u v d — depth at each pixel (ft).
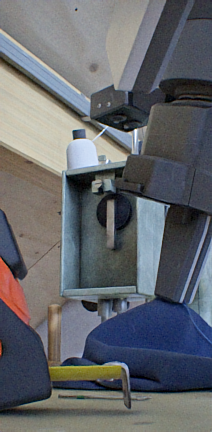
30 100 3.096
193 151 1.147
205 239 1.259
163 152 1.193
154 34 0.351
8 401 0.577
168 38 0.355
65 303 6.424
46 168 3.213
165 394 0.952
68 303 6.408
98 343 1.174
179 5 0.335
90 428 0.489
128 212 2.189
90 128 3.722
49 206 4.750
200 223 1.234
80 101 3.498
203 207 1.170
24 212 4.607
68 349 6.296
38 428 0.481
